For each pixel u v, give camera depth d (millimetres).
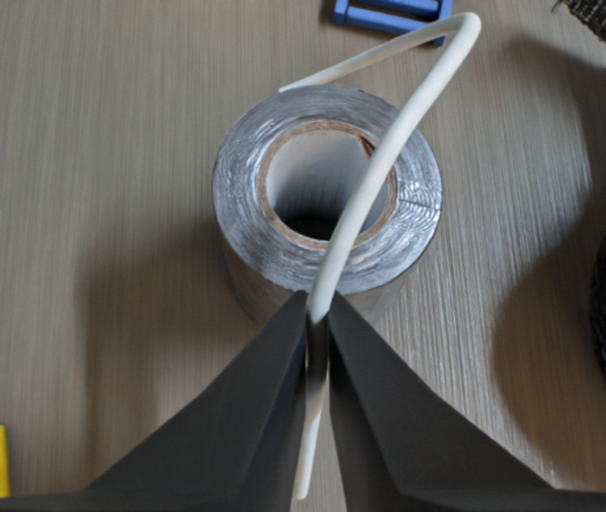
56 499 60
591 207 194
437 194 138
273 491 92
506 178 196
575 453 173
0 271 180
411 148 141
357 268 132
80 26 204
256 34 206
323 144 147
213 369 175
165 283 181
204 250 184
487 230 191
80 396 171
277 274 131
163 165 191
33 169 189
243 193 135
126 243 184
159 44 203
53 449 167
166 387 173
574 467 172
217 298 181
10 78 197
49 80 198
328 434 172
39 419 169
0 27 202
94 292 179
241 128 140
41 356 174
